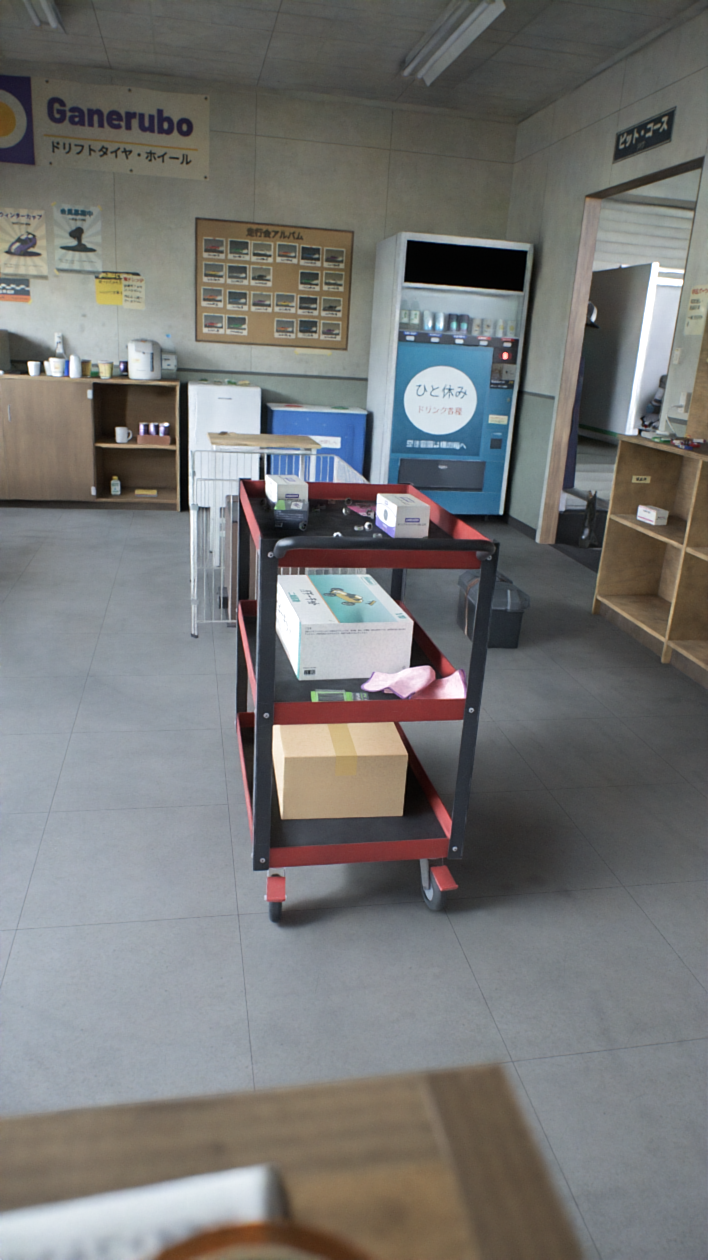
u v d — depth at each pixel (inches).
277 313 229.05
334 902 72.26
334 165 219.60
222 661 123.81
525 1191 10.23
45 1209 9.65
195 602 130.41
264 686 61.74
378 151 220.40
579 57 174.52
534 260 214.83
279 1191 10.03
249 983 62.56
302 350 233.86
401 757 73.64
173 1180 10.10
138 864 75.68
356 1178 10.27
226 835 80.94
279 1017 59.58
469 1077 11.82
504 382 218.26
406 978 64.05
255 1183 10.10
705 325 143.11
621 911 73.35
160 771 91.90
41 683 112.32
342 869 76.86
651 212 236.99
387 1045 57.76
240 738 84.69
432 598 161.20
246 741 87.79
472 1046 58.10
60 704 106.49
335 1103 11.29
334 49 179.47
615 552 154.02
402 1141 10.80
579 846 82.75
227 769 93.23
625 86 169.14
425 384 214.60
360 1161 10.49
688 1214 47.26
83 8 163.94
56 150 206.26
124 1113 10.94
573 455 212.57
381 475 223.18
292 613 73.53
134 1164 10.26
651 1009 62.38
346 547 56.56
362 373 239.14
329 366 236.78
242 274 224.06
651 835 85.42
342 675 72.11
